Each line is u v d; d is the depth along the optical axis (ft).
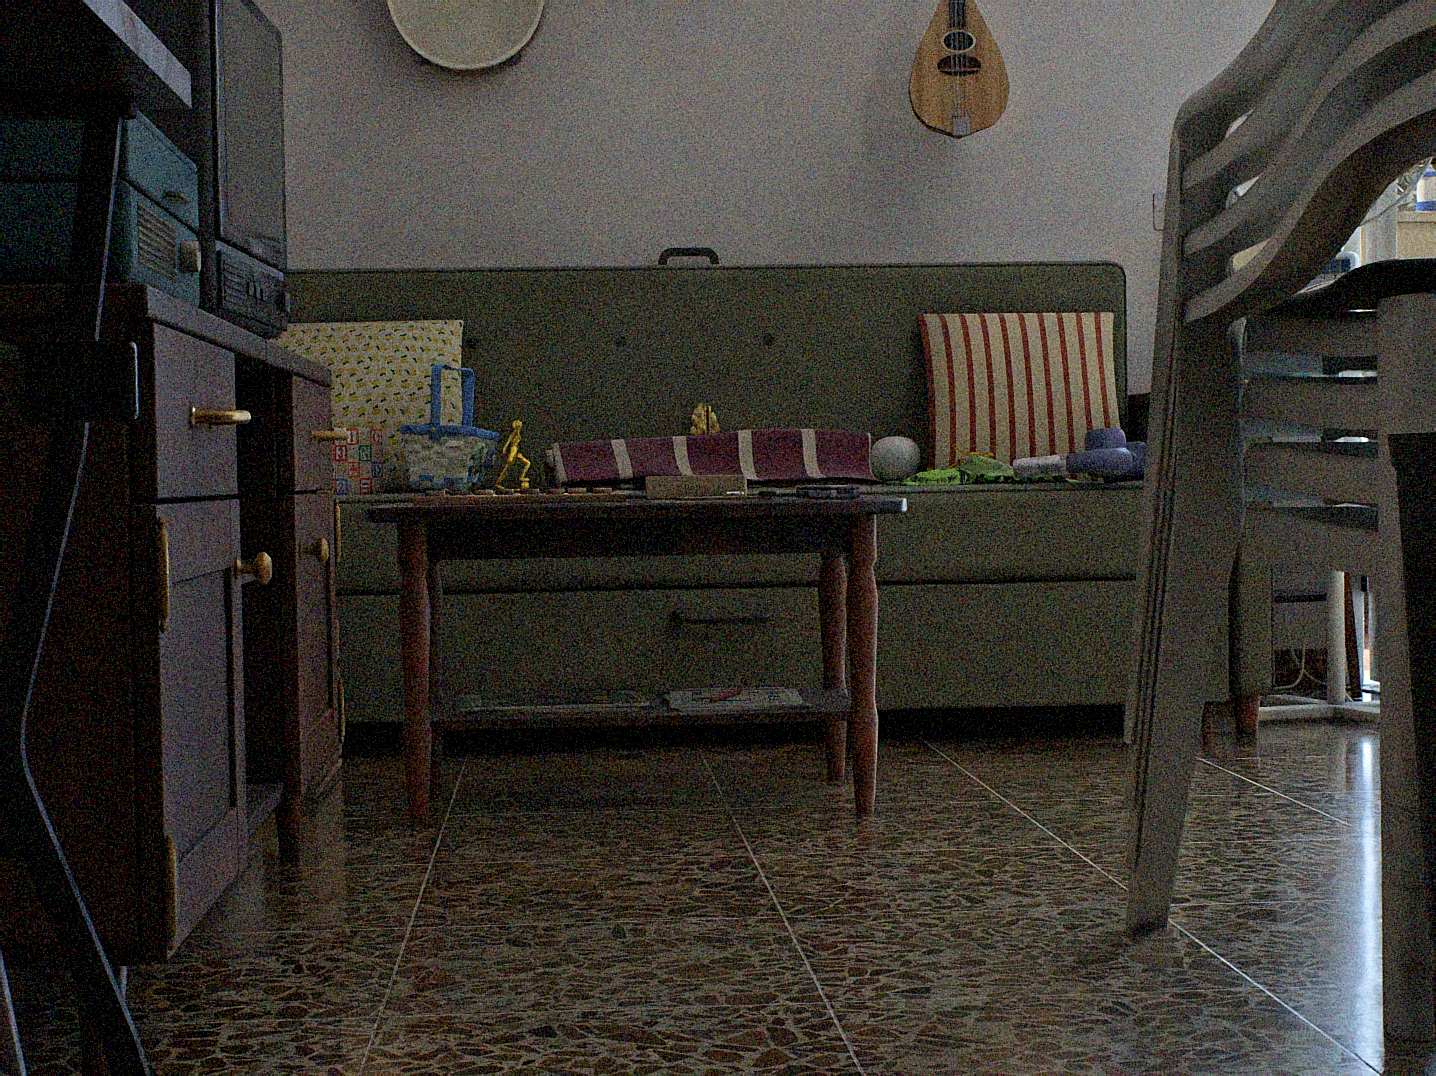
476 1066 6.067
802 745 13.062
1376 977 6.937
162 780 5.384
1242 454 7.608
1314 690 15.730
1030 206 15.883
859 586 10.353
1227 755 12.292
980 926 7.810
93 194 4.973
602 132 15.664
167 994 6.981
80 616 5.350
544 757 12.706
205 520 6.102
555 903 8.361
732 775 11.817
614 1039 6.332
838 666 11.494
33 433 5.329
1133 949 7.397
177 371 5.694
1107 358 14.818
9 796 5.005
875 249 15.819
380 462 13.857
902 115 15.801
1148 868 7.727
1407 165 6.032
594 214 15.678
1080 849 9.349
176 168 6.153
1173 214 7.388
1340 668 13.839
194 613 6.007
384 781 11.811
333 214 15.557
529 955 7.461
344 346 14.487
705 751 12.856
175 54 6.762
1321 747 12.570
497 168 15.623
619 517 10.154
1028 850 9.346
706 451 13.616
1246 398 7.566
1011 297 15.134
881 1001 6.732
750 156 15.739
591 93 15.650
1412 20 5.882
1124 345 15.224
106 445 5.341
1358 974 6.981
